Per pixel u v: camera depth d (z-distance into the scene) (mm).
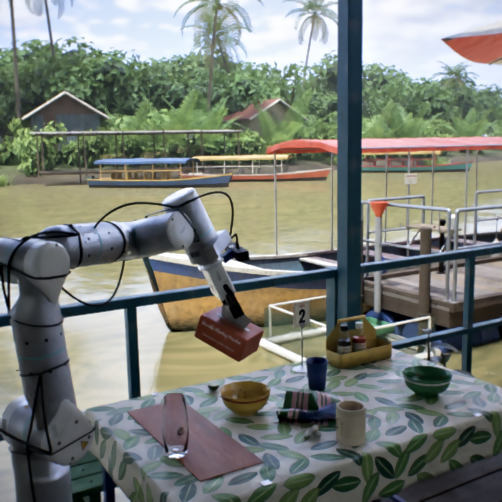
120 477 1785
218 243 1731
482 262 8332
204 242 1729
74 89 49902
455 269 6096
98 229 1563
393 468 1762
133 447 1784
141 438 1839
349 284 2980
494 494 2892
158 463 1690
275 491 1575
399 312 6747
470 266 3525
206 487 1567
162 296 2618
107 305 2505
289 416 1911
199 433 1855
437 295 6665
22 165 42471
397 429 1862
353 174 2908
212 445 1778
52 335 1378
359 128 2891
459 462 1893
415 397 2092
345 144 2887
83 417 1451
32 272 1322
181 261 7024
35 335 1359
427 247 6190
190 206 1694
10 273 1364
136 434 1865
